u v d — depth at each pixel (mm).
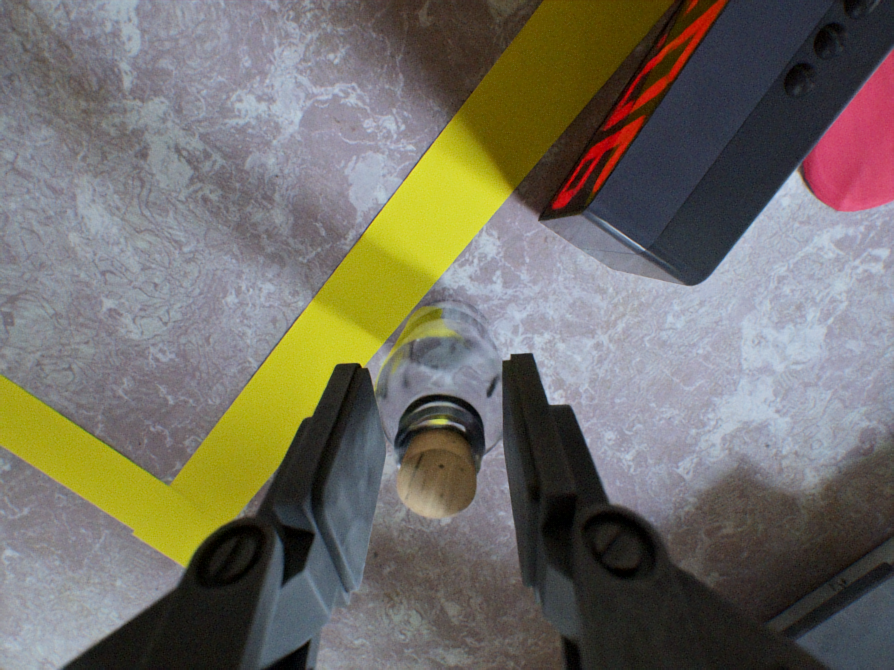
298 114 147
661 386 172
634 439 179
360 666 220
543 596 61
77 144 151
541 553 60
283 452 185
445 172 151
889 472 180
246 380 176
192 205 156
